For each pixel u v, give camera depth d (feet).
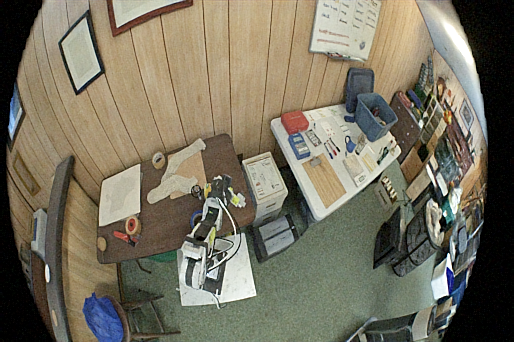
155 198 3.141
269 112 4.385
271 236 3.995
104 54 1.749
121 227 2.727
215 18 2.366
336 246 5.018
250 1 2.334
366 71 4.413
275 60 3.385
